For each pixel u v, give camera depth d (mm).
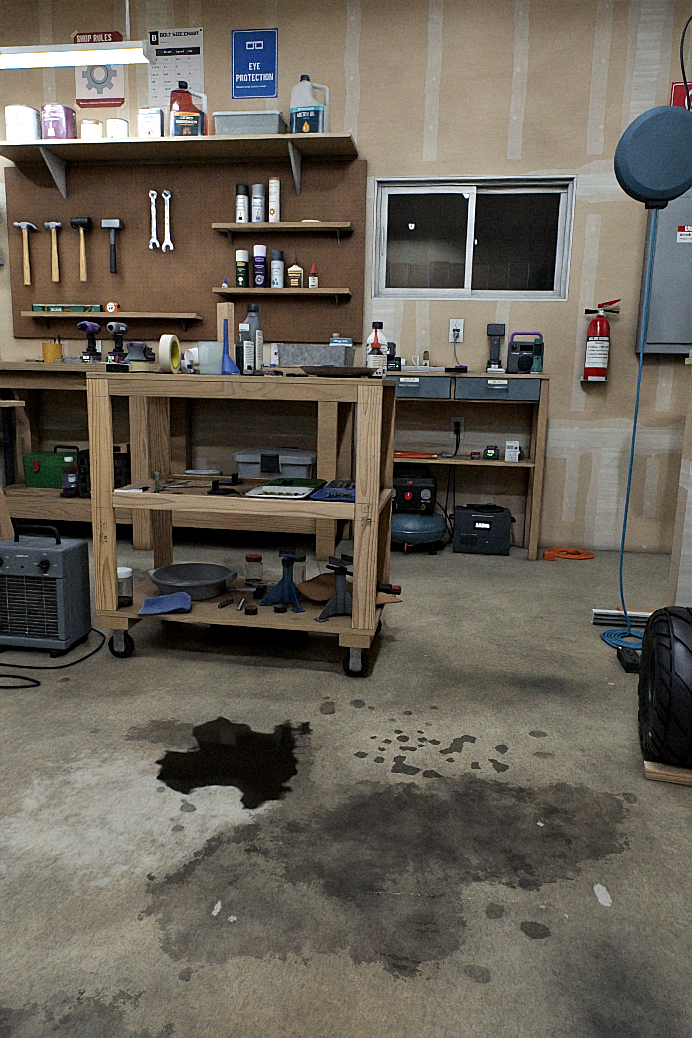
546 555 3586
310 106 3493
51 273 4013
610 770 1620
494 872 1270
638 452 3739
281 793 1497
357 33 3589
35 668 2102
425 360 3758
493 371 3472
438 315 3767
